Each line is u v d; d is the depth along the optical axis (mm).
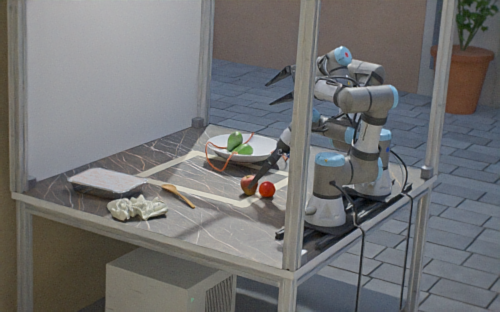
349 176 2964
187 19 3885
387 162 3272
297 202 2632
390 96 2894
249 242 2877
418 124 7320
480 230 5236
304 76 2536
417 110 7732
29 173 3252
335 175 2938
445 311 4252
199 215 3069
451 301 4354
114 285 3383
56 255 3580
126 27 3552
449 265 4744
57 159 3362
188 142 3838
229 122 7071
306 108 2555
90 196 3182
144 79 3712
